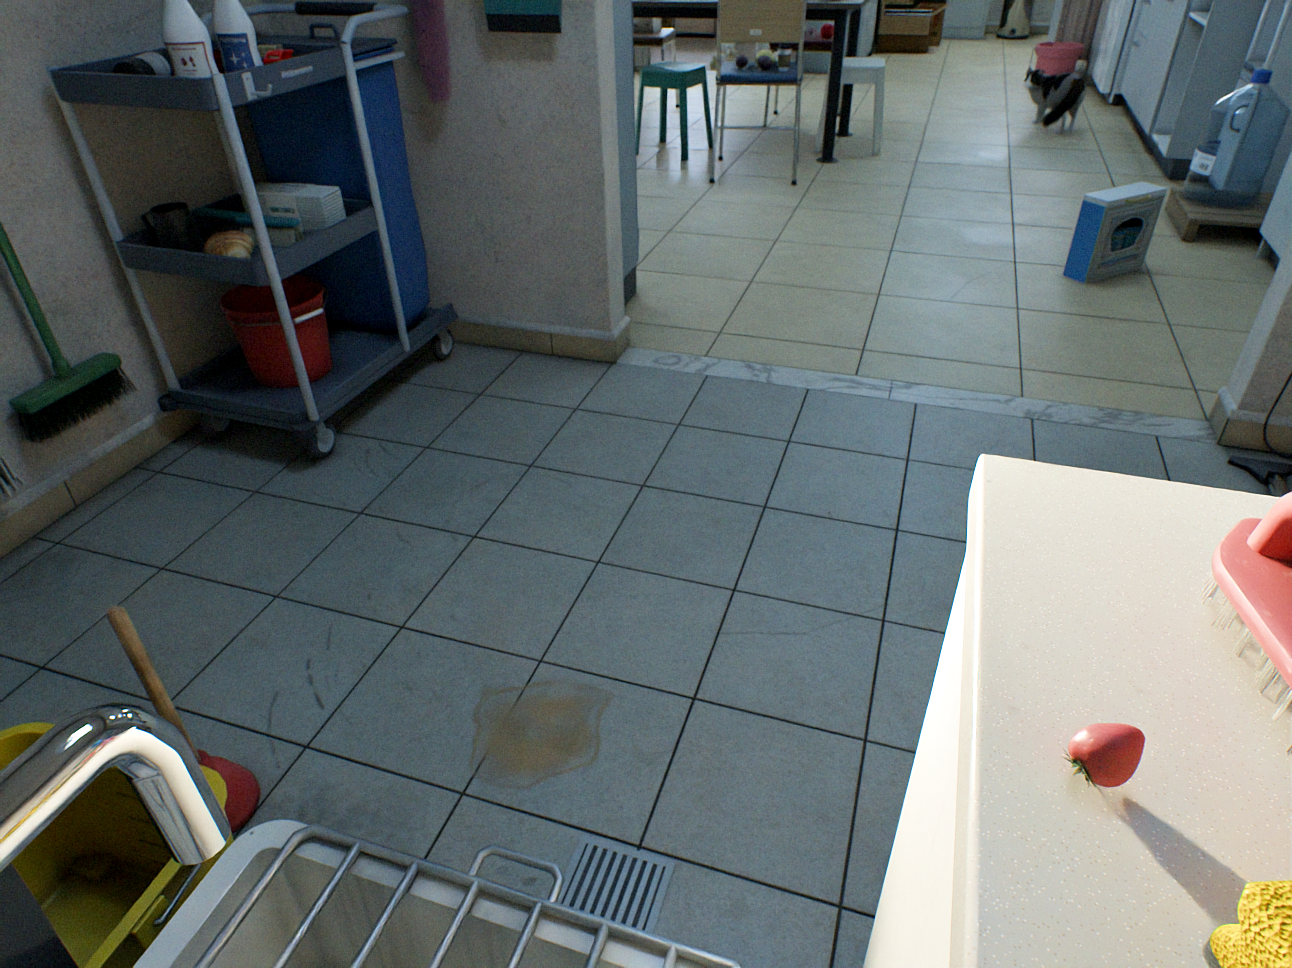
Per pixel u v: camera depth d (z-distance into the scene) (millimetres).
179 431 2285
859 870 1240
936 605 1693
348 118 2089
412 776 1390
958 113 5343
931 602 1701
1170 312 2815
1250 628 376
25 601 1763
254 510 2010
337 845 810
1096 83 5604
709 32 8295
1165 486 512
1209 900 304
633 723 1469
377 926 732
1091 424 2245
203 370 2245
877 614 1676
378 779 1387
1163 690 383
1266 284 2991
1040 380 2450
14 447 1875
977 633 416
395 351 2329
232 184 2330
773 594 1730
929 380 2465
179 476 2140
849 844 1276
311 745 1446
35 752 271
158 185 2111
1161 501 500
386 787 1374
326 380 2231
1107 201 2867
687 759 1405
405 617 1699
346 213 2207
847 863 1251
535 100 2235
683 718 1475
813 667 1565
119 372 2016
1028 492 510
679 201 3949
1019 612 427
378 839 1298
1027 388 2413
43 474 1949
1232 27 3671
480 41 2196
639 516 1957
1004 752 358
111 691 1555
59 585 1802
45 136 1828
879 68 4346
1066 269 3082
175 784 315
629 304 2970
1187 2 4017
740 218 3723
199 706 1522
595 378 2521
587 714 1487
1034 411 2307
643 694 1521
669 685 1537
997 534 478
